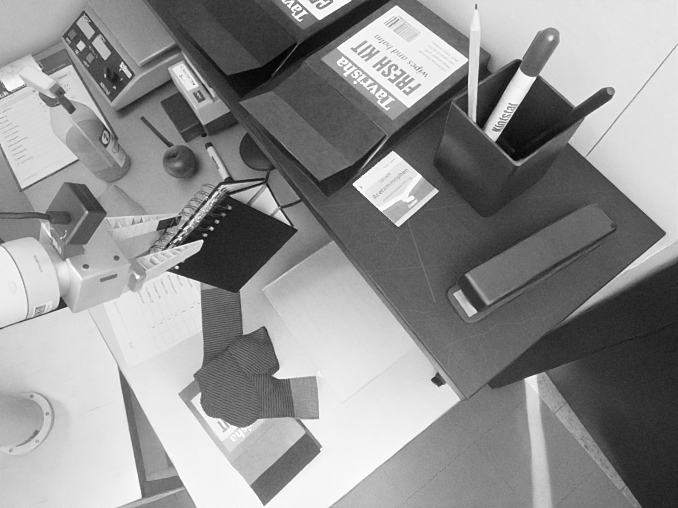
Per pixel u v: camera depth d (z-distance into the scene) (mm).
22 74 763
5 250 428
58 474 970
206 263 634
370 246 443
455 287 420
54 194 996
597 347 965
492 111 432
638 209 451
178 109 1018
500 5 454
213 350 867
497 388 1699
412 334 419
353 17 532
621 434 1434
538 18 426
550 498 1566
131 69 1034
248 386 810
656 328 784
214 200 590
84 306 491
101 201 974
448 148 429
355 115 469
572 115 361
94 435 997
